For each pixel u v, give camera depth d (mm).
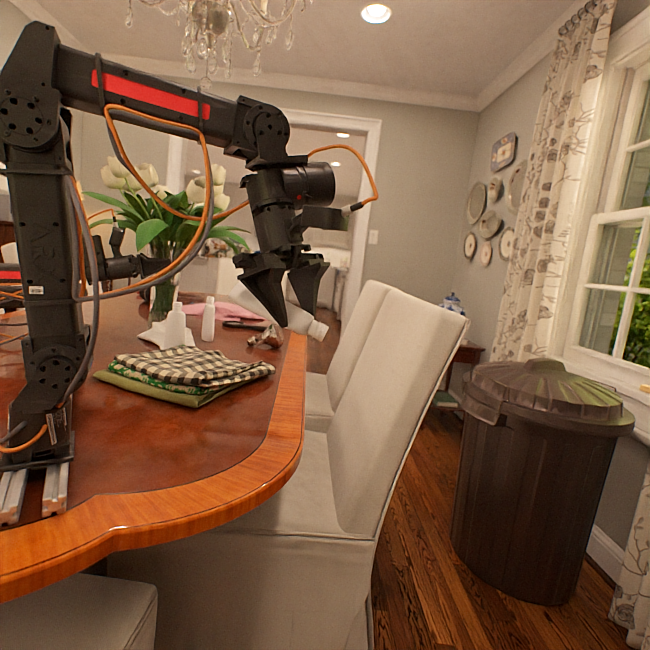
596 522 1491
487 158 2827
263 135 461
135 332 1167
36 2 2395
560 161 1727
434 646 1072
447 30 2206
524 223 1951
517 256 1995
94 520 381
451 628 1132
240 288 501
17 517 366
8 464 413
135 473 466
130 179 1142
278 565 808
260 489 465
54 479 411
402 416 776
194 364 809
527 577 1241
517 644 1110
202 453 530
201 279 4753
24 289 401
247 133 460
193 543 789
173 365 778
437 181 3134
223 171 1162
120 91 405
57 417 434
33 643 515
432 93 2987
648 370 1389
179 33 2551
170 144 3076
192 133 426
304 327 492
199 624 814
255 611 818
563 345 1835
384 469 792
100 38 2735
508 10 1992
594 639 1159
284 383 862
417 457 2145
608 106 1694
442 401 2541
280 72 2944
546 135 1879
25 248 394
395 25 2212
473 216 2946
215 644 823
